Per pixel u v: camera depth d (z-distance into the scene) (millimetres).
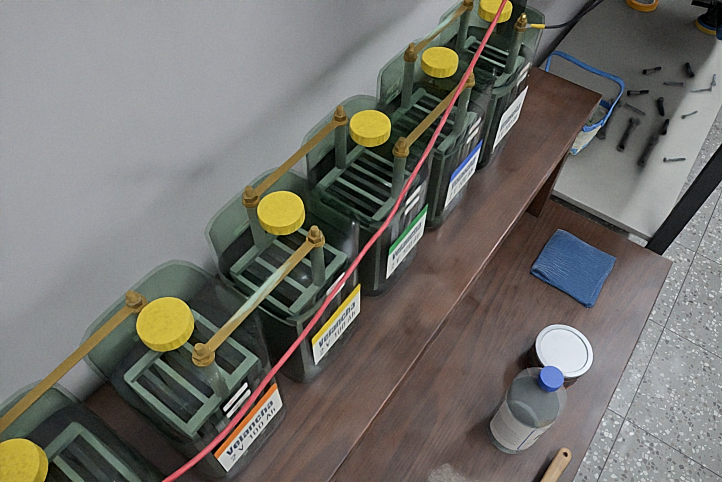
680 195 1717
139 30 487
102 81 481
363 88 894
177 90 561
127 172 559
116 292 636
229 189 723
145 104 535
